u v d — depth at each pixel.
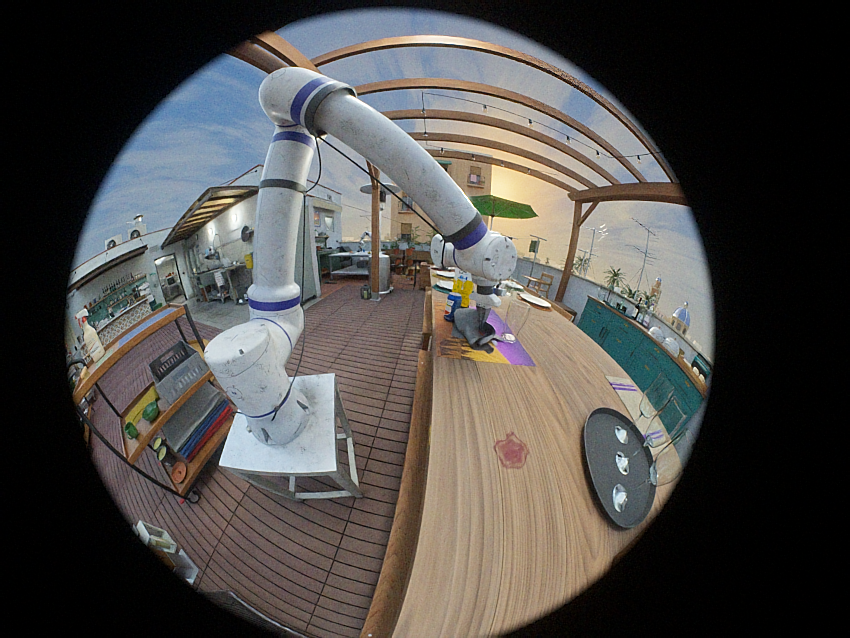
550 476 0.159
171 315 0.365
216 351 0.222
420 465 0.448
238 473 0.263
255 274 0.337
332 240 5.565
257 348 0.260
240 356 0.229
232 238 2.890
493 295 0.492
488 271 0.288
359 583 0.209
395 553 0.208
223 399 0.716
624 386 0.258
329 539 0.397
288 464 0.293
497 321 0.719
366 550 0.371
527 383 0.374
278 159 0.209
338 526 0.465
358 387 1.305
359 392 1.257
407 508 0.327
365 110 0.128
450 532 0.127
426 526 0.140
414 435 0.547
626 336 0.730
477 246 0.286
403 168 0.201
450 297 0.643
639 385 0.473
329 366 1.502
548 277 2.483
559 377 0.377
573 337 0.601
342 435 0.813
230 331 0.287
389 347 1.801
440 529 0.133
